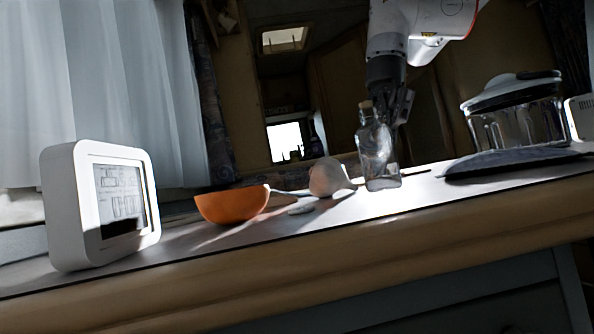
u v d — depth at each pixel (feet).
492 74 4.896
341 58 8.056
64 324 0.379
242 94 4.436
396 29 1.640
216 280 0.406
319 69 8.595
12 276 0.643
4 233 0.978
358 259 0.426
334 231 0.478
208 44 4.467
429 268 0.441
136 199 0.701
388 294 0.594
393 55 1.631
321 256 0.424
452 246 0.451
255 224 0.738
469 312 0.603
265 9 6.210
